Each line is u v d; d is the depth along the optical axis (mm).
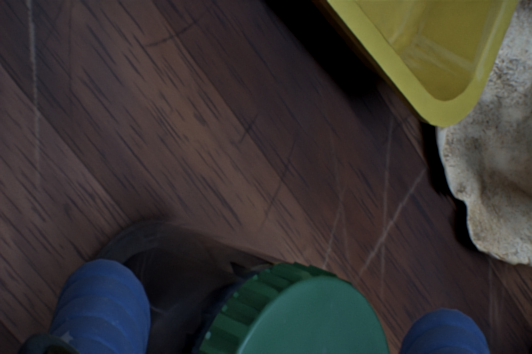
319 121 508
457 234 560
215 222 484
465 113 501
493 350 581
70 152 445
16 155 433
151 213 467
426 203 547
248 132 488
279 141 497
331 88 509
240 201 490
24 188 436
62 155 443
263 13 486
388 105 528
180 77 468
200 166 477
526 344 594
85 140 448
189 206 476
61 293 259
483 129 540
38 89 435
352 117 517
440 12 518
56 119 440
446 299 560
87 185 450
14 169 433
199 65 472
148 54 459
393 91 529
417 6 523
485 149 541
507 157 535
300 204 507
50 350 223
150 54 459
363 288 531
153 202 467
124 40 452
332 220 517
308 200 509
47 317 447
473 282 569
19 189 435
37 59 433
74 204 448
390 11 519
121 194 459
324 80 507
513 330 588
